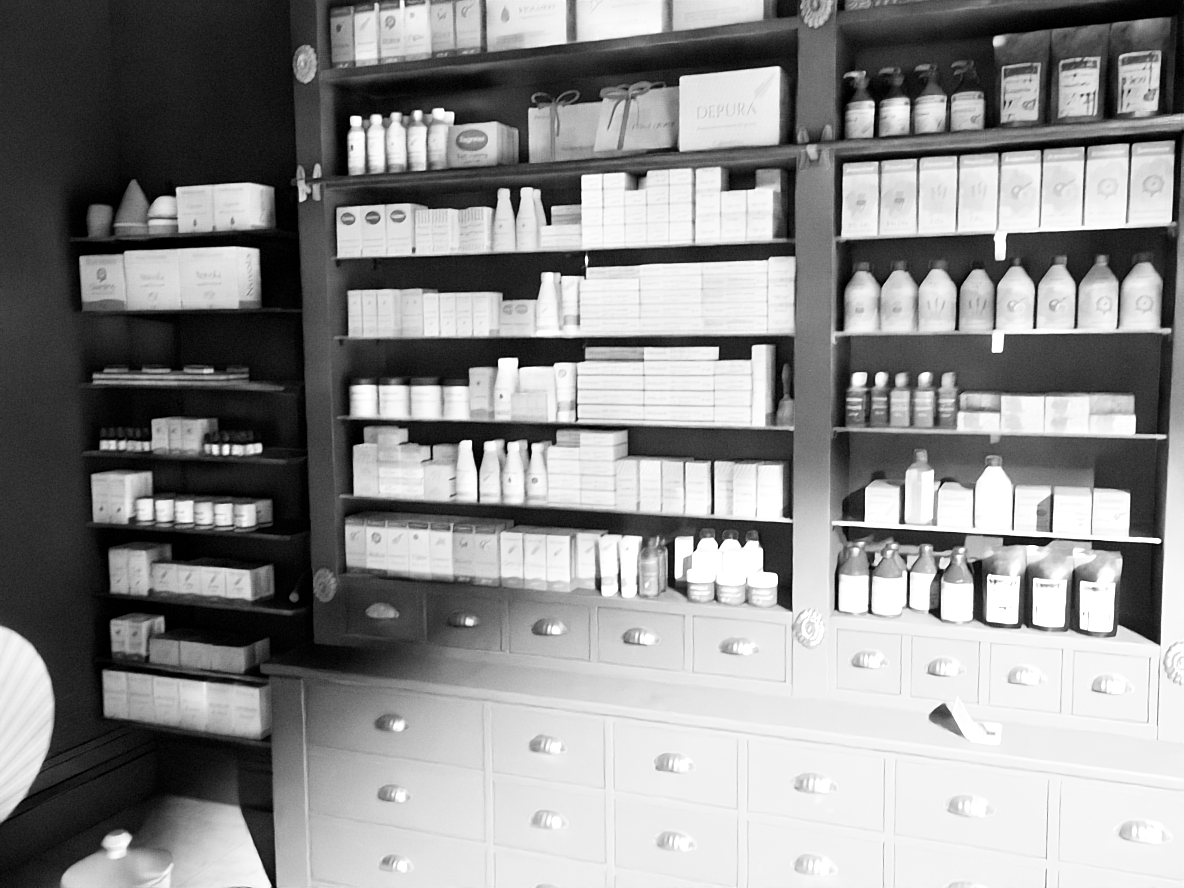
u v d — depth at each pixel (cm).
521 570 334.1
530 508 362.4
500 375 332.9
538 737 310.4
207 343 408.8
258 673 381.4
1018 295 276.5
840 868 282.4
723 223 301.9
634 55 312.6
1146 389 292.5
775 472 303.5
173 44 401.0
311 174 344.1
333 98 346.4
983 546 311.4
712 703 299.3
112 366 388.7
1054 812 261.4
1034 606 282.5
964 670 287.4
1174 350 261.5
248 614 414.2
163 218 410.5
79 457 402.2
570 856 310.8
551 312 324.4
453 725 320.8
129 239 386.9
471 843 321.8
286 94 385.6
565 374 325.3
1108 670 274.9
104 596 414.8
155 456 382.9
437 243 334.8
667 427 342.3
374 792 333.3
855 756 278.1
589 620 325.7
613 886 306.1
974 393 292.9
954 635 286.6
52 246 389.1
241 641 388.2
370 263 367.4
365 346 366.0
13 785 81.9
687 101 301.3
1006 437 306.3
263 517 383.4
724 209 301.4
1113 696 275.1
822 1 281.3
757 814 288.6
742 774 289.0
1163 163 262.3
